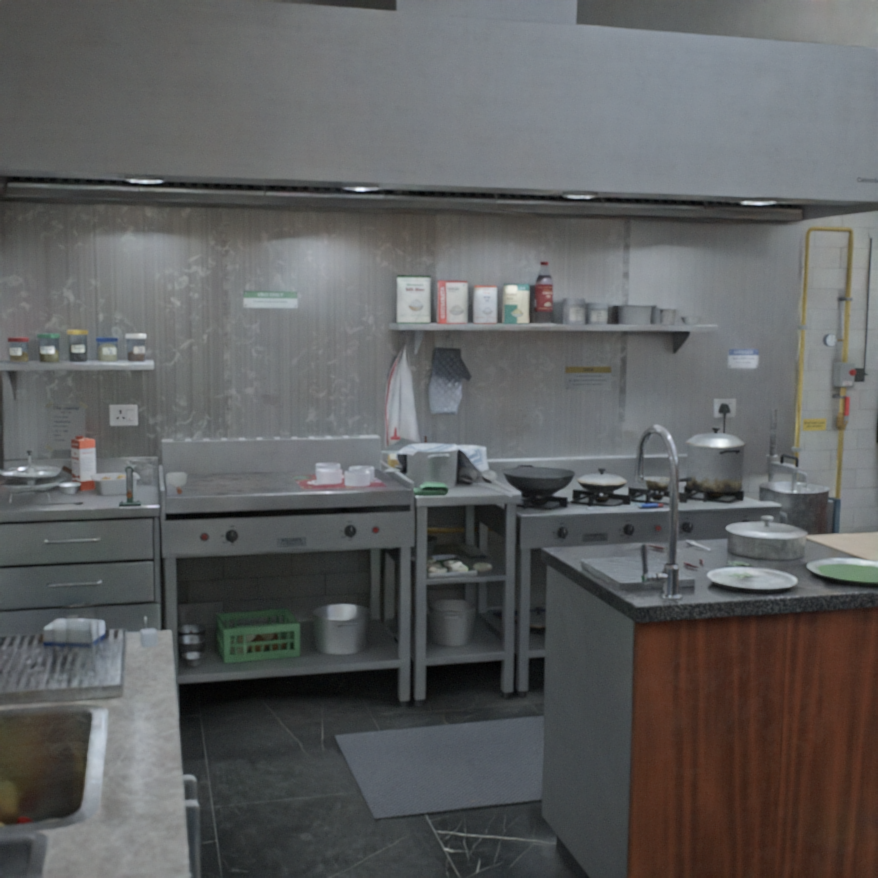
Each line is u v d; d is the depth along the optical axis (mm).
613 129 4063
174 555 4157
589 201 5042
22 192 4450
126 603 4143
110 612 4104
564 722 3134
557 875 3162
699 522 4679
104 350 4481
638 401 5287
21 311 4558
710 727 2730
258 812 3537
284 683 4743
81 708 1745
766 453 5490
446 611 4776
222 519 4178
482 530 5087
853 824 2868
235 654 4374
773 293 5400
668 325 5075
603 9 5042
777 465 5191
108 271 4624
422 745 4073
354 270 4879
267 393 4846
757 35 5243
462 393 5066
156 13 3629
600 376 5220
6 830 1340
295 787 3723
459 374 5011
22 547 4001
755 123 4201
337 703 4511
